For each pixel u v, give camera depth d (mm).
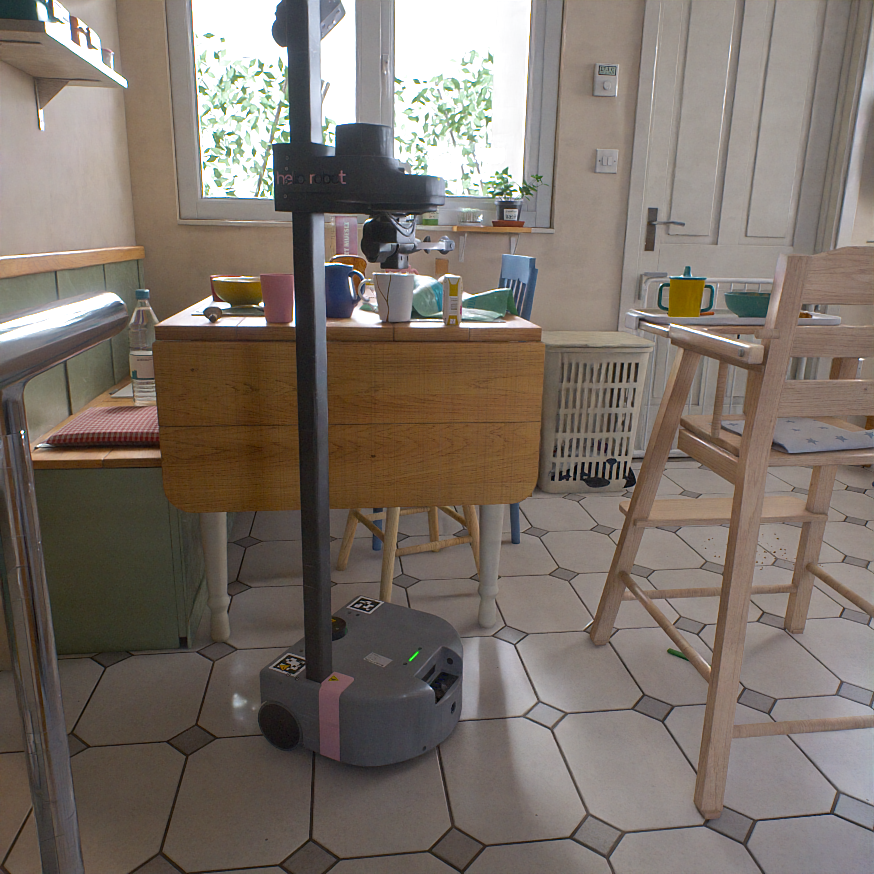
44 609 393
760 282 3059
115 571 1648
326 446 1238
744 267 3109
